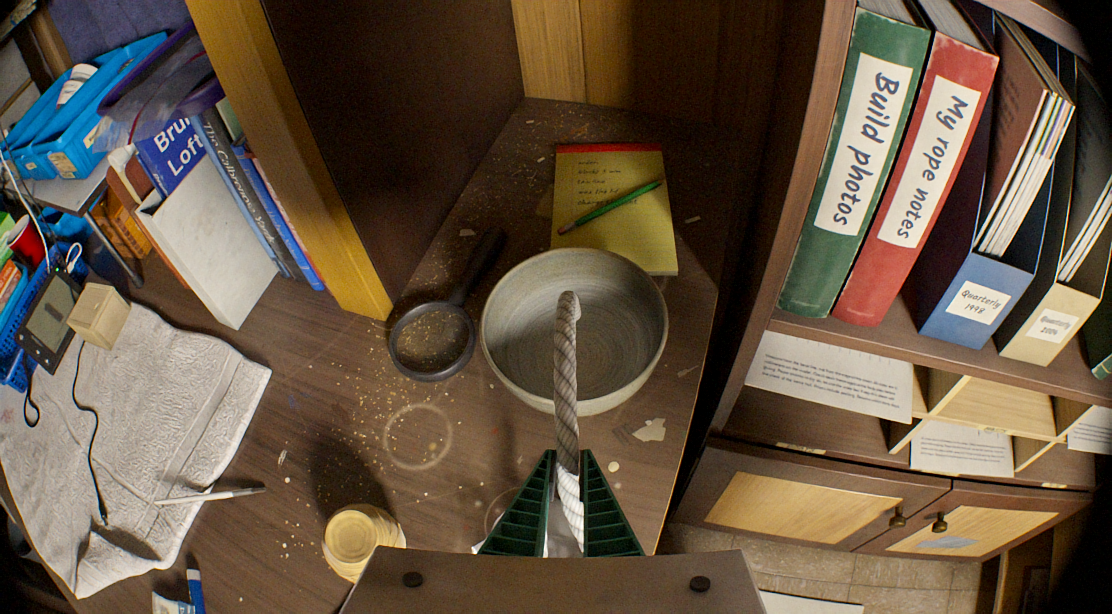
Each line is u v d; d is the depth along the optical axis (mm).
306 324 558
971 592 794
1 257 659
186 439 477
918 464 575
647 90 690
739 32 572
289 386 512
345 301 544
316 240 467
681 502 882
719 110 672
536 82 742
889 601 856
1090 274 306
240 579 390
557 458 258
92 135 523
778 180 424
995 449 552
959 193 373
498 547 191
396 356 509
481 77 624
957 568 847
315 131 385
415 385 500
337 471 453
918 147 297
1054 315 329
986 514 583
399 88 476
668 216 581
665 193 603
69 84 579
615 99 720
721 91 648
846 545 847
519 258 579
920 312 439
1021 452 517
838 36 253
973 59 226
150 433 483
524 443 455
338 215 438
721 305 978
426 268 585
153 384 523
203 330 570
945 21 249
